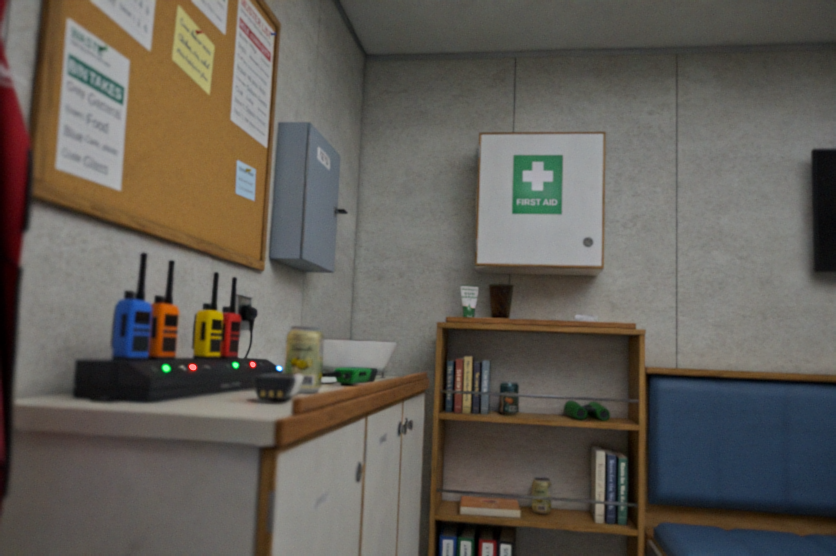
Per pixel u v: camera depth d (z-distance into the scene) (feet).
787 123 7.903
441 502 7.837
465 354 8.119
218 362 3.687
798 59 7.966
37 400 2.752
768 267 7.757
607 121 8.218
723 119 8.017
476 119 8.463
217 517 2.452
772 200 7.833
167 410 2.577
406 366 8.248
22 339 2.827
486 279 8.222
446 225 8.370
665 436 7.464
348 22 7.854
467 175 8.401
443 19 7.729
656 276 7.930
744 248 7.819
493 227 7.587
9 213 2.205
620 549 7.619
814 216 7.503
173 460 2.501
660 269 7.932
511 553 7.176
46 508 2.554
